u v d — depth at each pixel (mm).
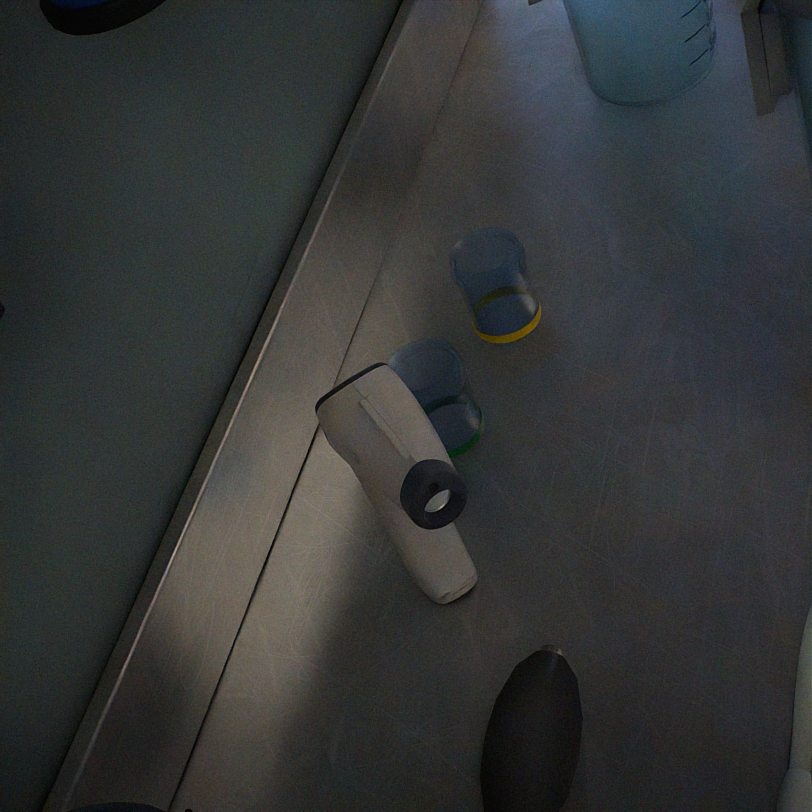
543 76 1037
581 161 959
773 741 641
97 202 683
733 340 809
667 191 912
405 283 930
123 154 703
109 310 692
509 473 794
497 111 1026
